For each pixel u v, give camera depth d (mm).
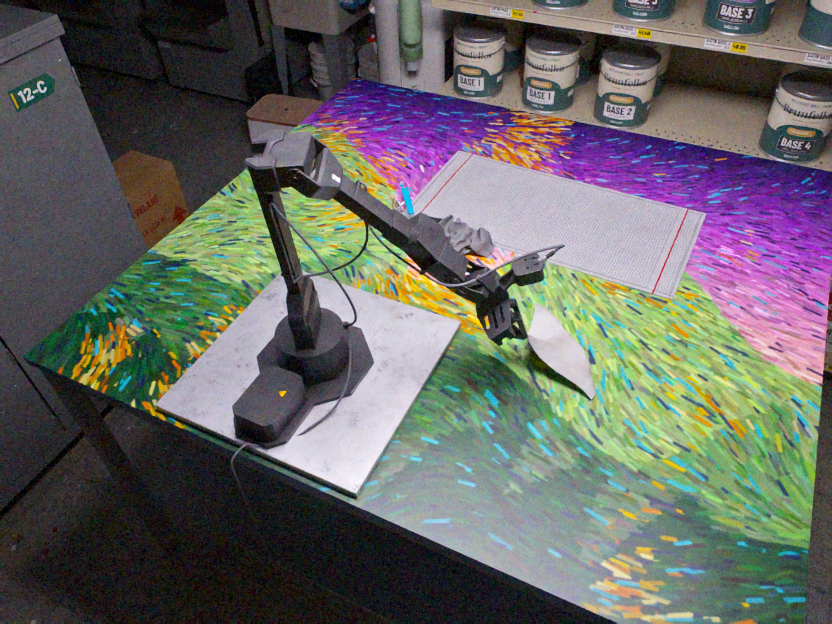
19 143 1618
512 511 1011
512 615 1482
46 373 1307
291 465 1067
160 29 3408
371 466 1060
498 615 1483
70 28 3931
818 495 1915
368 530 1638
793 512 994
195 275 1429
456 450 1092
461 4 1970
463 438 1108
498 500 1025
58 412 1979
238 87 3619
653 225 1494
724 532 976
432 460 1080
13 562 1853
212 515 1682
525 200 1578
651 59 1919
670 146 1732
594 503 1016
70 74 1685
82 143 1777
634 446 1086
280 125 3199
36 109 1631
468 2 1951
